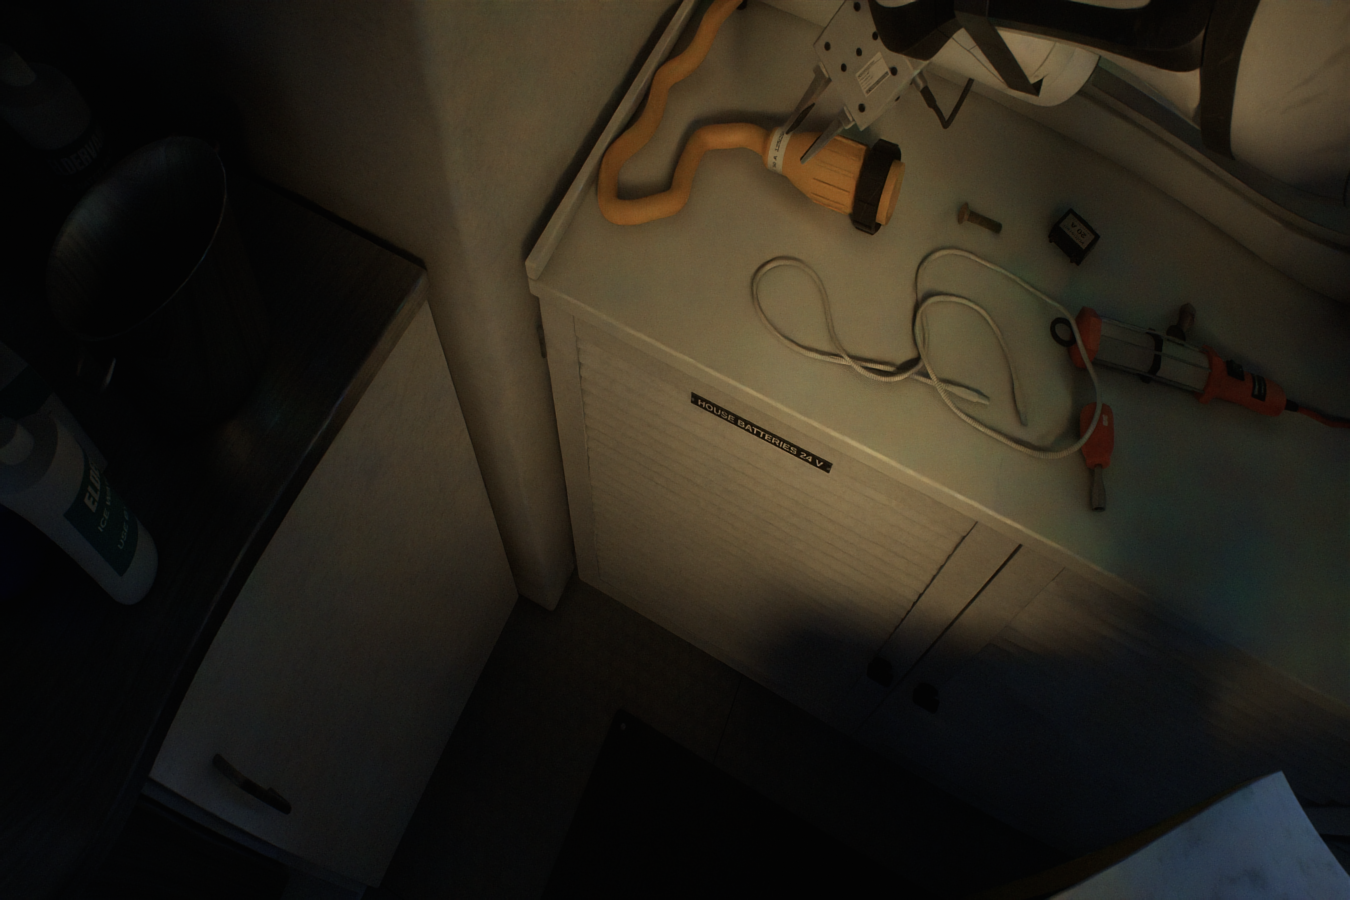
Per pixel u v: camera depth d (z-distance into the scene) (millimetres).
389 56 649
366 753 1084
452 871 1390
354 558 887
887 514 904
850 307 883
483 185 782
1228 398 833
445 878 1384
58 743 588
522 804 1447
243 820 810
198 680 673
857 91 663
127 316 726
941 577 933
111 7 788
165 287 768
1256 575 763
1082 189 989
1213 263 956
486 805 1442
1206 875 600
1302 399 871
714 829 1443
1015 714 1101
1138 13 317
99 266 672
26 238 826
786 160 923
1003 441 814
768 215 937
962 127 1023
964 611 964
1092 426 788
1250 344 902
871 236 931
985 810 1410
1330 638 734
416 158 732
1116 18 328
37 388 592
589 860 1408
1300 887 600
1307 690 714
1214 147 339
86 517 546
